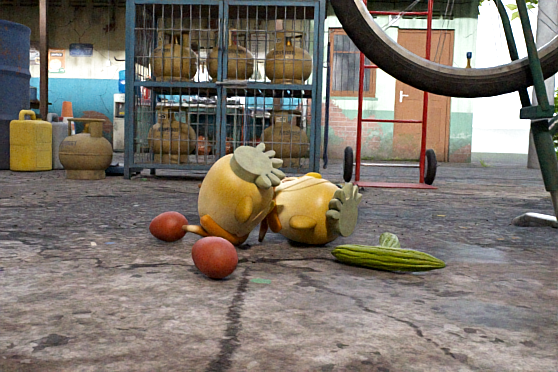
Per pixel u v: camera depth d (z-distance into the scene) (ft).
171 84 9.137
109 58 30.185
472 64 28.904
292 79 9.023
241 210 3.247
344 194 3.458
